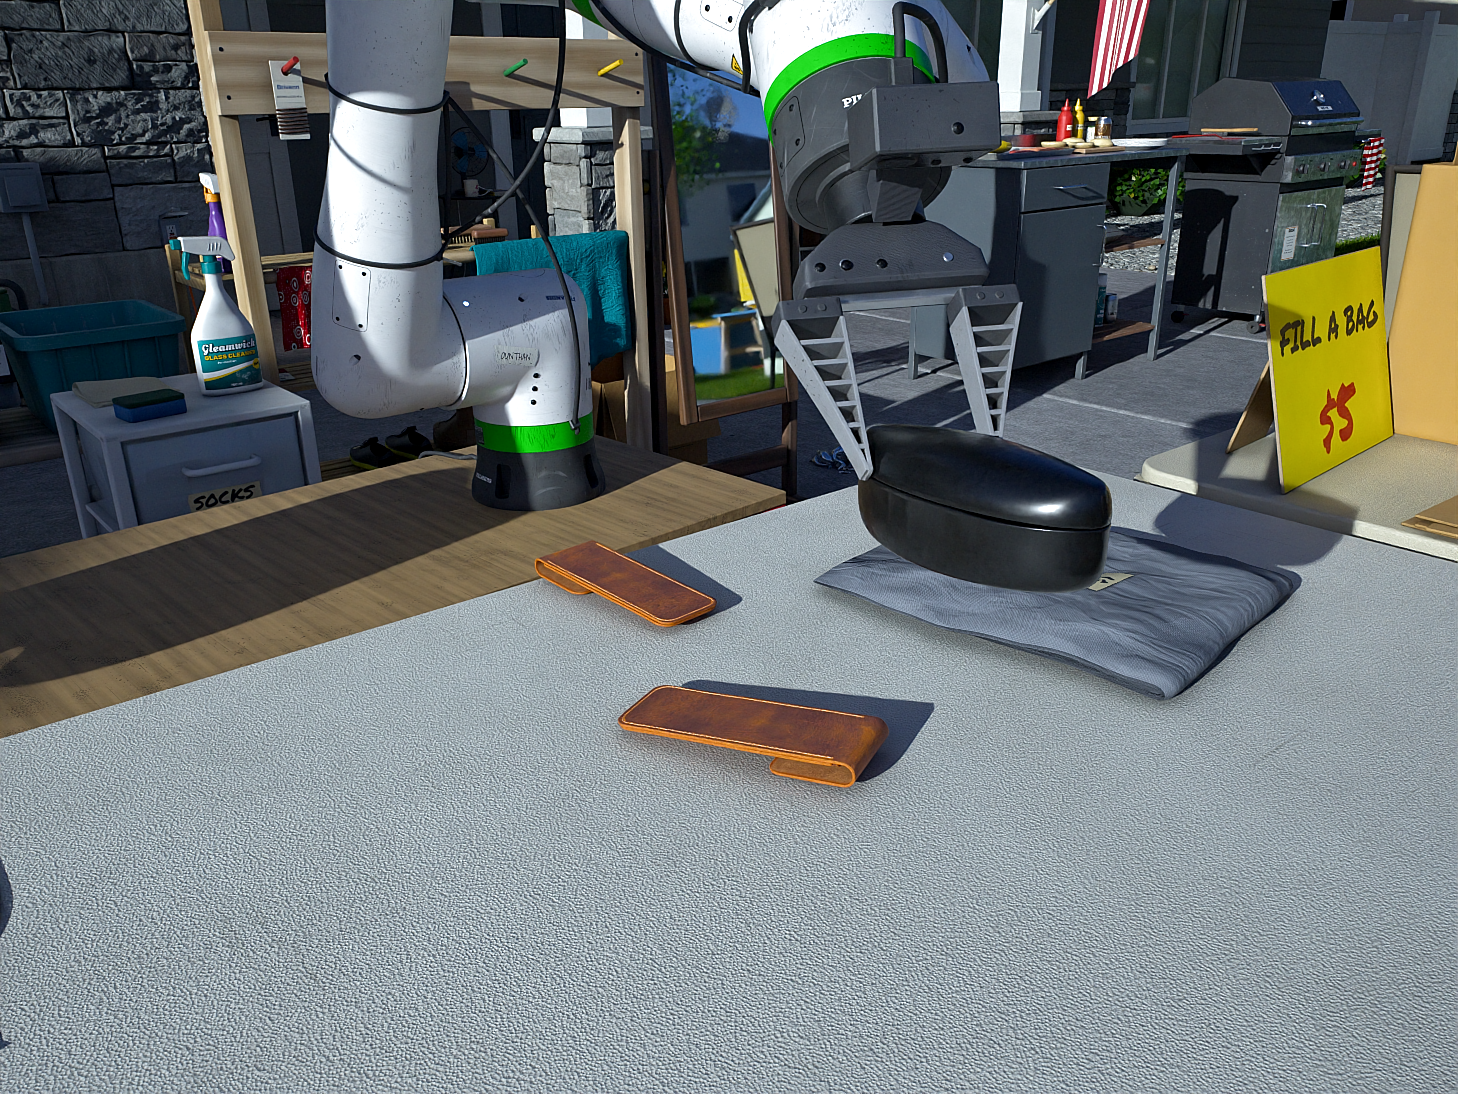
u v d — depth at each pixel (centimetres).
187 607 107.7
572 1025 52.9
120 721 79.4
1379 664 84.5
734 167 296.9
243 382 208.1
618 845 65.4
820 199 69.3
